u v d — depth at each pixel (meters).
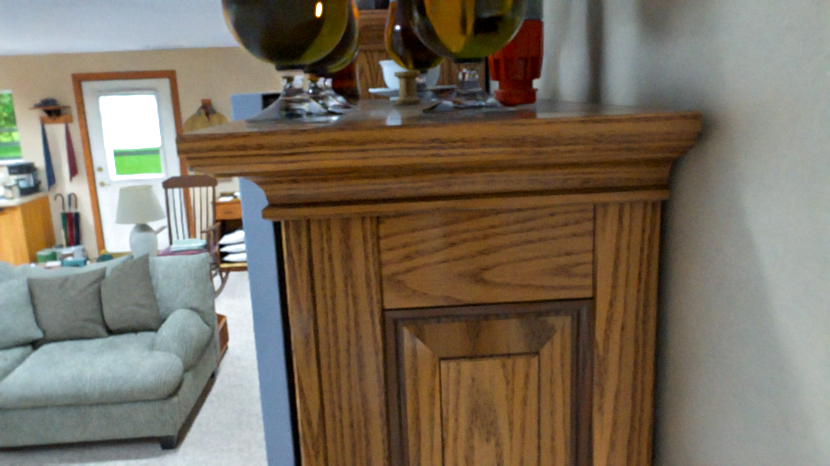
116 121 6.960
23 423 3.432
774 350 0.373
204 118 6.917
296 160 0.419
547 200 0.470
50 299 3.888
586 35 0.671
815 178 0.330
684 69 0.463
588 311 0.503
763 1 0.366
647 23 0.521
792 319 0.355
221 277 6.425
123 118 6.969
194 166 0.416
